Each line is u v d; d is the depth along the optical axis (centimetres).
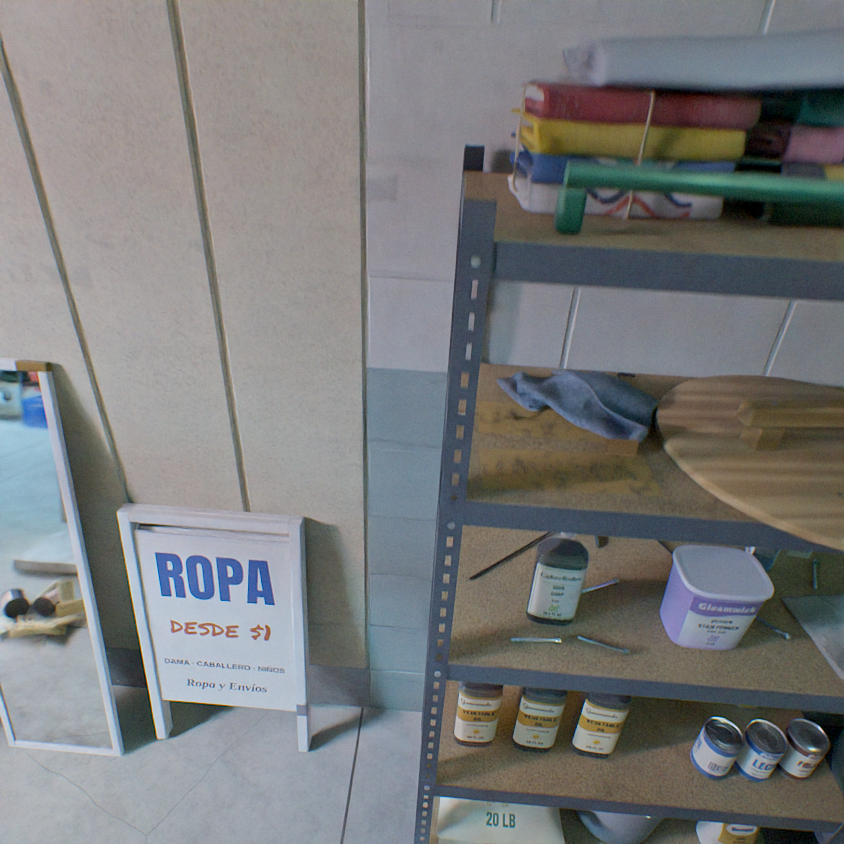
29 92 101.5
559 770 126.3
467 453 78.0
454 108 98.4
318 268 114.4
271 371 127.1
